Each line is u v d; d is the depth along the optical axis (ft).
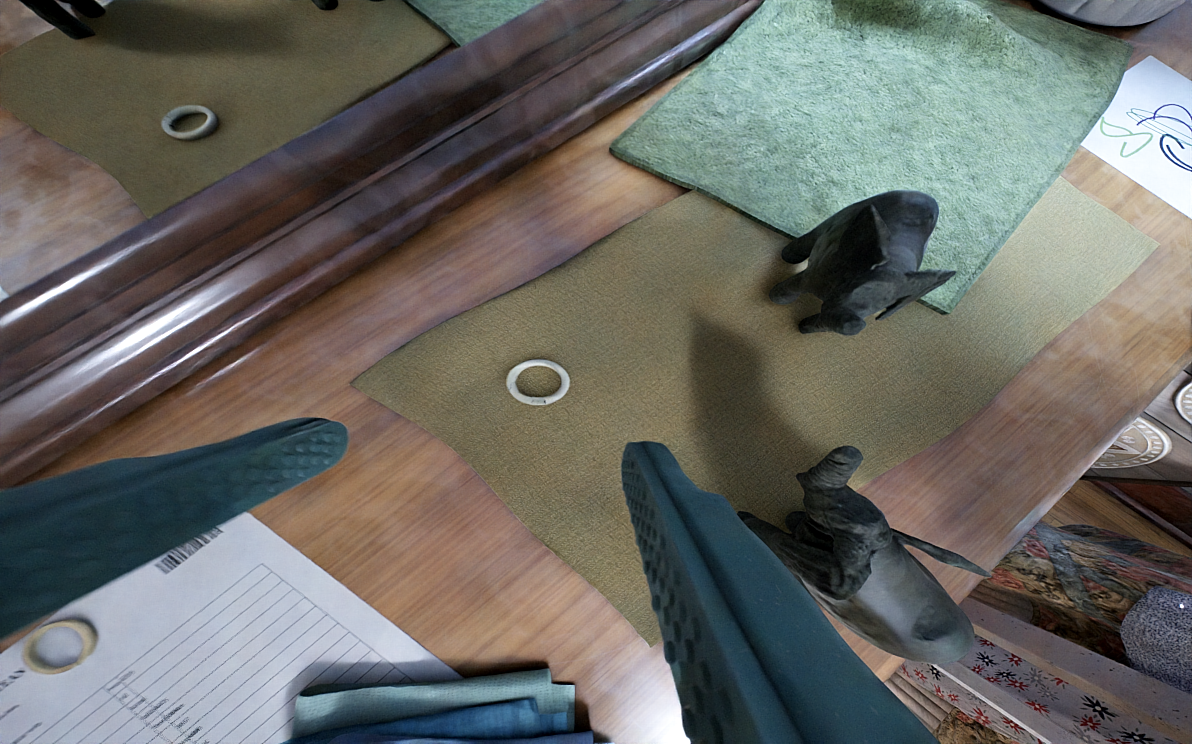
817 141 0.765
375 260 0.703
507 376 0.665
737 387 0.679
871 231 0.429
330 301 0.685
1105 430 0.698
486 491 0.634
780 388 0.681
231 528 0.607
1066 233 0.764
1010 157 0.776
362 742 0.520
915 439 0.669
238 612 0.585
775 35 0.818
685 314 0.699
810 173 0.752
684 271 0.717
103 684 0.560
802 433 0.668
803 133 0.765
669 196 0.754
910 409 0.681
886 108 0.789
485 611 0.599
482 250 0.716
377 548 0.610
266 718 0.560
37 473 0.611
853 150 0.768
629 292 0.705
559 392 0.646
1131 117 0.836
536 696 0.563
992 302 0.730
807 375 0.688
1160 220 0.789
